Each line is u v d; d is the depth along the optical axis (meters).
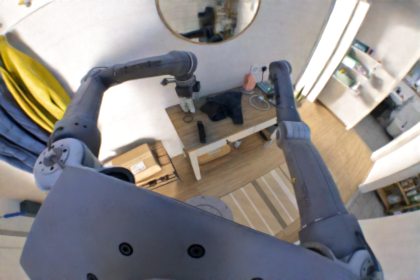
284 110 0.453
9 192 0.537
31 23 0.146
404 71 0.655
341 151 1.641
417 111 1.106
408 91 1.181
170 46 0.584
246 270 0.060
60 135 0.172
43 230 0.057
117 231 0.071
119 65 0.392
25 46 0.193
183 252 0.067
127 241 0.068
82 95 0.279
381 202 1.131
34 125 0.372
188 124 0.841
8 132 0.283
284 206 1.269
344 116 1.847
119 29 0.399
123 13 0.347
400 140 1.005
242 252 0.067
